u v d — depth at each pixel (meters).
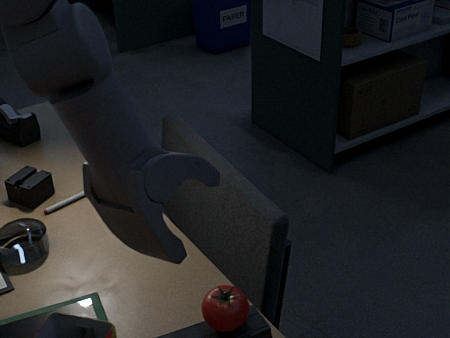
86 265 1.004
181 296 0.939
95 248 1.039
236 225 1.067
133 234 0.652
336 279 2.041
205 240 1.186
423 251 2.143
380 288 2.000
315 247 2.178
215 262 1.164
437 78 3.052
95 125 0.577
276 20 2.534
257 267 1.029
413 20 2.494
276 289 1.027
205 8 3.529
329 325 1.876
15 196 1.144
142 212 0.607
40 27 0.536
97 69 0.549
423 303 1.939
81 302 0.917
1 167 1.260
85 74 0.554
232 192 1.059
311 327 1.871
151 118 3.012
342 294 1.983
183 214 1.255
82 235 1.069
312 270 2.080
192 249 1.029
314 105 2.503
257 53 2.730
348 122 2.549
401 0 2.485
